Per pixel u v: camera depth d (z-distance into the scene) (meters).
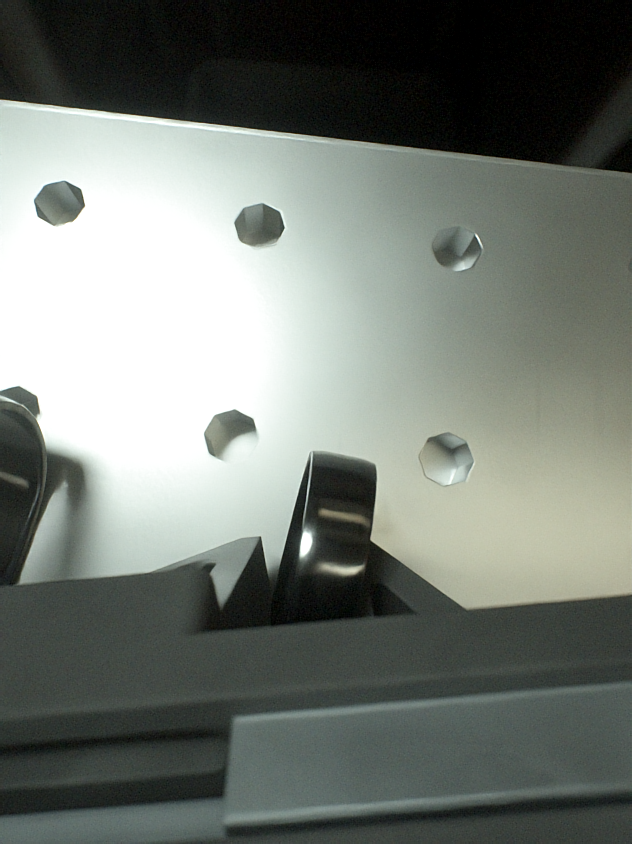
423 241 0.134
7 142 0.135
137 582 0.057
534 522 0.121
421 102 0.879
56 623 0.053
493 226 0.136
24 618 0.054
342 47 0.995
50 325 0.126
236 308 0.128
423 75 0.845
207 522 0.118
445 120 0.832
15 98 0.487
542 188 0.138
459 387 0.127
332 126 0.932
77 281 0.128
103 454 0.120
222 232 0.132
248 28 0.972
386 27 0.949
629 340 0.131
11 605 0.056
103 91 0.736
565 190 0.138
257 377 0.125
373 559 0.094
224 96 0.882
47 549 0.116
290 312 0.129
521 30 0.668
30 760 0.051
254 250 0.132
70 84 0.360
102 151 0.136
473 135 0.874
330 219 0.134
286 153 0.137
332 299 0.130
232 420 0.134
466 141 0.913
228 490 0.120
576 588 0.118
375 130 0.937
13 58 0.326
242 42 0.999
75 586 0.057
